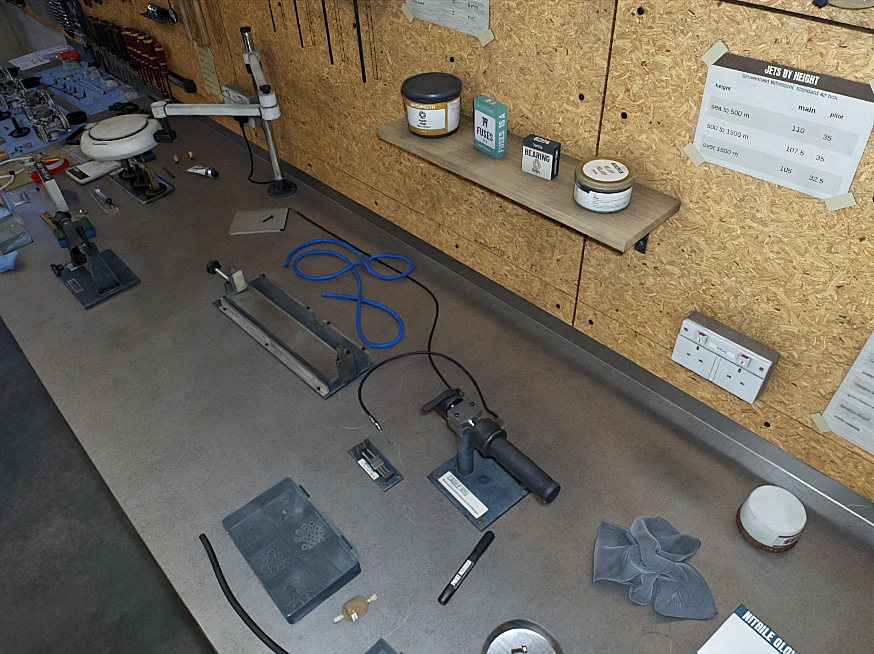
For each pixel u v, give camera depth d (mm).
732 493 1038
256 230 1669
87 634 1785
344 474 1098
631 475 1073
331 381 1234
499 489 1054
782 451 1047
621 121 942
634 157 957
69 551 1984
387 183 1500
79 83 2560
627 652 860
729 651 791
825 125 733
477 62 1095
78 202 1841
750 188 844
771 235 856
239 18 1623
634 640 872
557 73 983
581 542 986
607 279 1128
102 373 1306
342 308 1430
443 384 1246
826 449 960
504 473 1077
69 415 1223
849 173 740
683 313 1039
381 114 1379
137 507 1063
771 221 846
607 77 929
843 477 962
